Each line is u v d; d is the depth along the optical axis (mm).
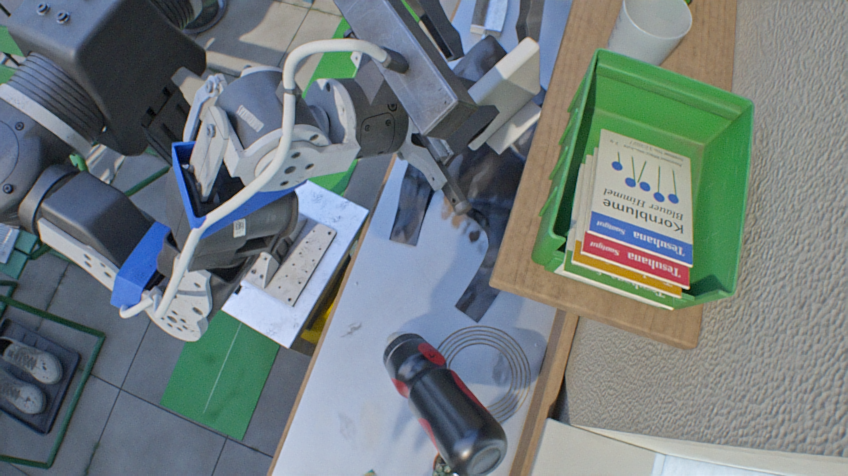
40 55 399
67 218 388
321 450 675
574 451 580
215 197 326
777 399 246
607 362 542
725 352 316
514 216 385
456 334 724
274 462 671
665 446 446
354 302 740
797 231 276
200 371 1499
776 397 248
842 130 254
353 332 726
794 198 288
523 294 375
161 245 439
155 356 1517
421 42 277
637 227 344
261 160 273
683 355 374
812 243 258
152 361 1513
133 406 1469
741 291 320
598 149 395
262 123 267
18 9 394
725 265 311
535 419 636
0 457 1272
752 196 342
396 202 788
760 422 254
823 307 233
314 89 322
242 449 1432
